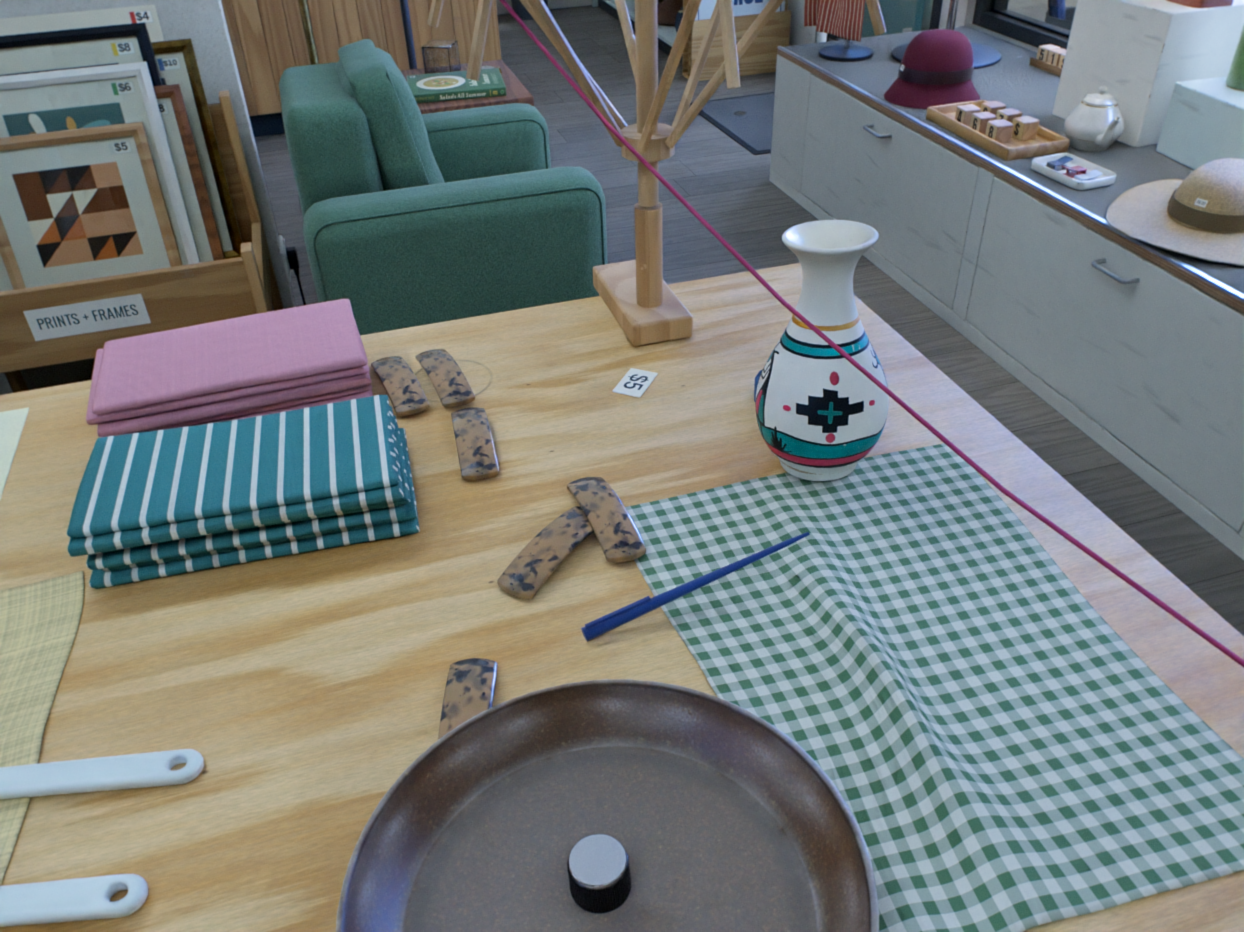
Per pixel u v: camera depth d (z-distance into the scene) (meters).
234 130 2.105
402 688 0.512
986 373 2.468
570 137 4.034
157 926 0.413
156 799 0.463
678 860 0.420
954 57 2.669
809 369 0.590
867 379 0.594
